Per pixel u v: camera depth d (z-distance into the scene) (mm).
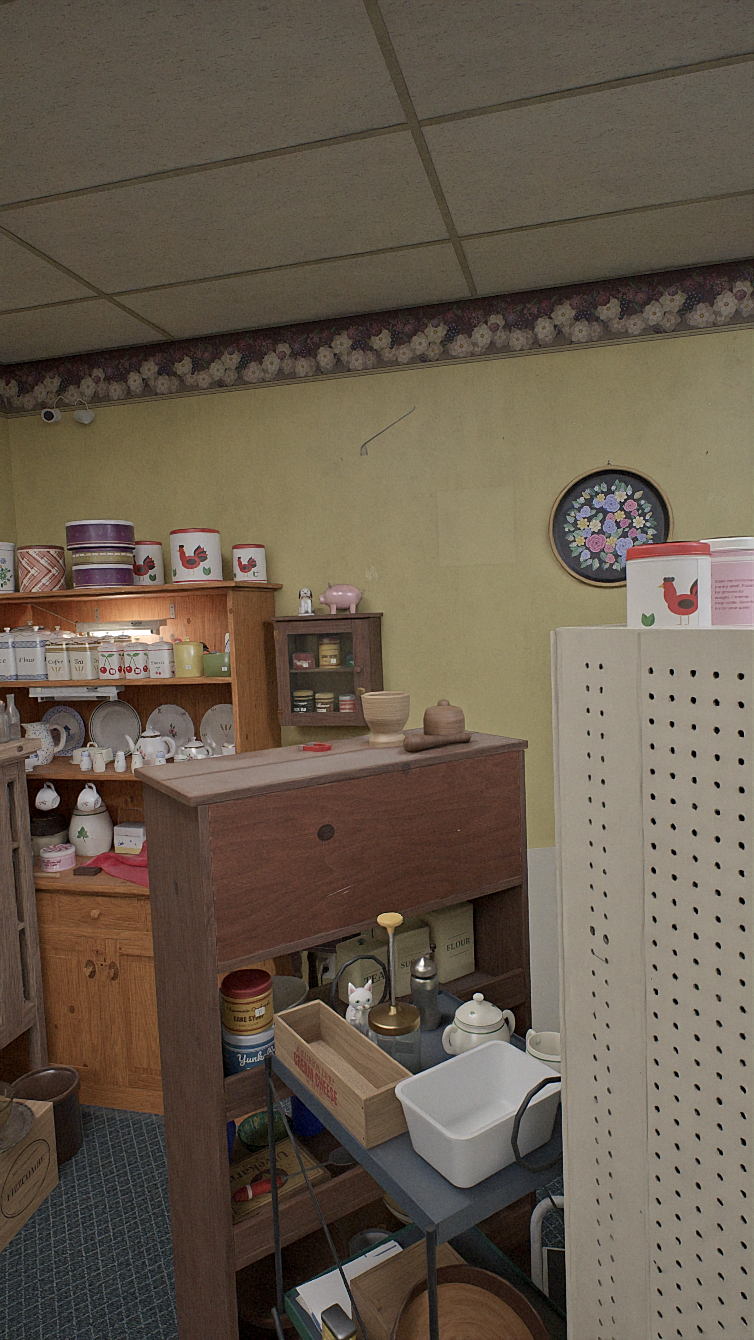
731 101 1815
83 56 1584
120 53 1580
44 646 3073
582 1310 985
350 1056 1300
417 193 2161
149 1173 2657
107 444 3327
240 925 1393
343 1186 1535
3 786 2792
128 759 3314
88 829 3268
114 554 2942
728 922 729
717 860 734
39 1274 2264
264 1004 1464
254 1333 1584
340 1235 1715
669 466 2777
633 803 824
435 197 2174
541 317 2841
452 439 2960
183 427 3232
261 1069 1428
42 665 3064
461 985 1826
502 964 1834
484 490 2946
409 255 2538
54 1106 2691
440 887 1632
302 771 1505
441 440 2971
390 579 3067
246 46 1575
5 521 3411
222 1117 1390
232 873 1381
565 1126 985
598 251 2566
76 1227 2434
